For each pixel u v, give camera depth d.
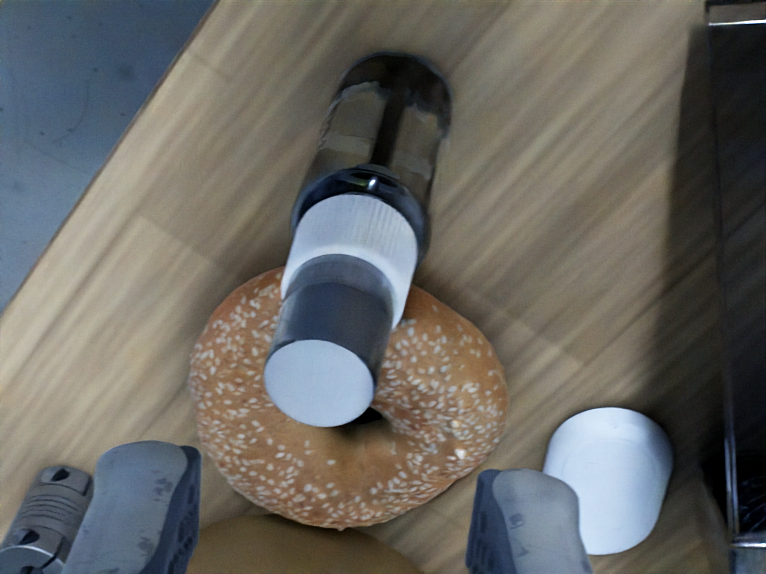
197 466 0.168
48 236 1.470
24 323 0.374
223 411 0.347
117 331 0.371
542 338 0.352
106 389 0.384
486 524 0.165
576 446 0.360
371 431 0.364
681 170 0.318
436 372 0.332
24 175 1.427
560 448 0.363
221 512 0.407
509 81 0.311
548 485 0.168
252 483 0.359
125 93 1.351
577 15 0.299
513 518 0.160
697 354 0.349
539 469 0.379
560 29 0.301
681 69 0.303
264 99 0.322
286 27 0.310
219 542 0.401
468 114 0.317
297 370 0.220
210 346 0.343
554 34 0.302
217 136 0.330
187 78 0.322
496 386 0.343
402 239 0.251
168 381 0.379
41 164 1.416
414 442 0.350
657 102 0.308
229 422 0.349
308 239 0.246
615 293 0.341
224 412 0.347
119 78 1.342
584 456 0.362
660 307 0.342
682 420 0.362
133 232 0.350
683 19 0.296
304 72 0.316
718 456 0.368
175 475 0.162
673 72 0.304
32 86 1.361
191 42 0.317
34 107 1.376
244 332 0.335
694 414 0.360
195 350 0.351
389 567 0.399
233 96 0.323
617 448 0.359
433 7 0.302
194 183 0.339
